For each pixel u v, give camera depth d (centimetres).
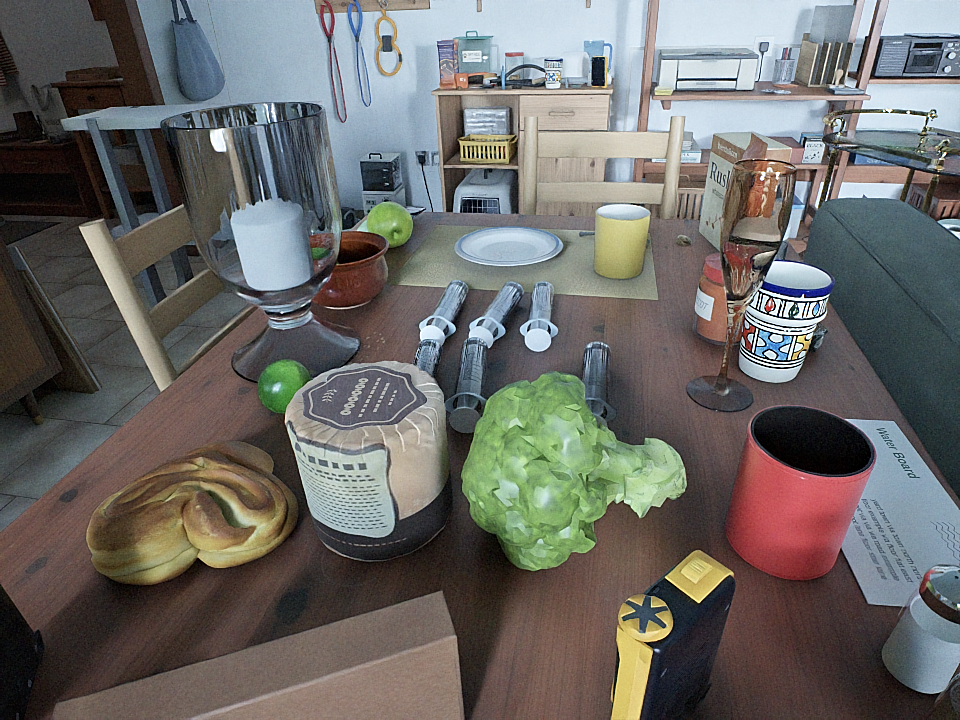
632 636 27.1
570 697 36.6
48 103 363.4
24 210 397.7
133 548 43.2
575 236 106.4
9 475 170.4
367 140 331.5
